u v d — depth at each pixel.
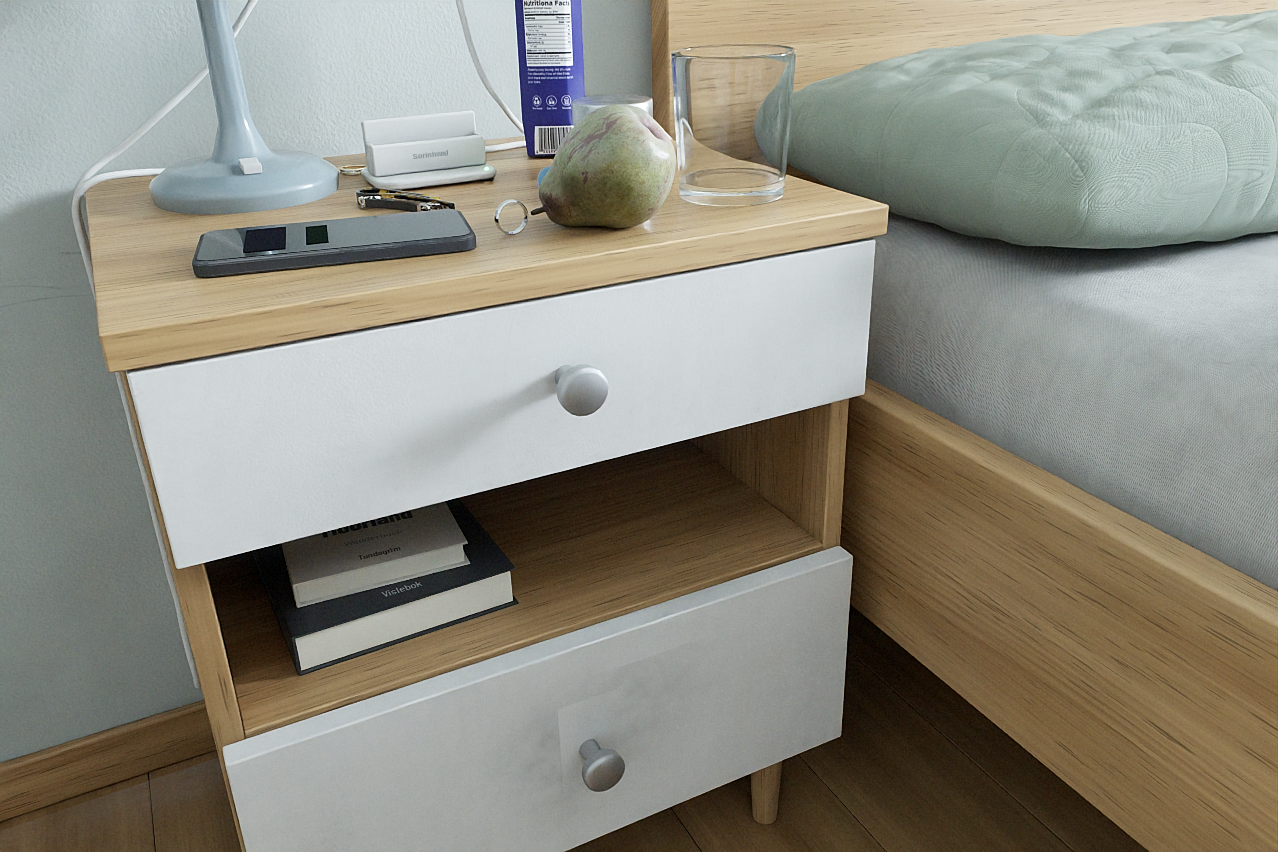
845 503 0.828
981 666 0.721
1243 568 0.578
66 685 0.941
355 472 0.558
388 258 0.573
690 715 0.748
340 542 0.706
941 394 0.772
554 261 0.564
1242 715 0.543
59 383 0.845
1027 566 0.659
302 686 0.644
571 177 0.590
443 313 0.546
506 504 0.844
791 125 0.908
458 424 0.576
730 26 0.950
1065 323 0.683
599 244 0.591
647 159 0.585
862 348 0.693
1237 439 0.576
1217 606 0.542
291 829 0.625
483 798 0.686
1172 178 0.676
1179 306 0.661
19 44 0.752
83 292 0.829
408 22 0.865
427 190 0.734
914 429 0.730
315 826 0.632
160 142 0.815
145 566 0.933
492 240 0.606
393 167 0.743
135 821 0.944
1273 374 0.576
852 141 0.838
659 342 0.617
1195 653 0.560
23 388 0.835
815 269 0.651
